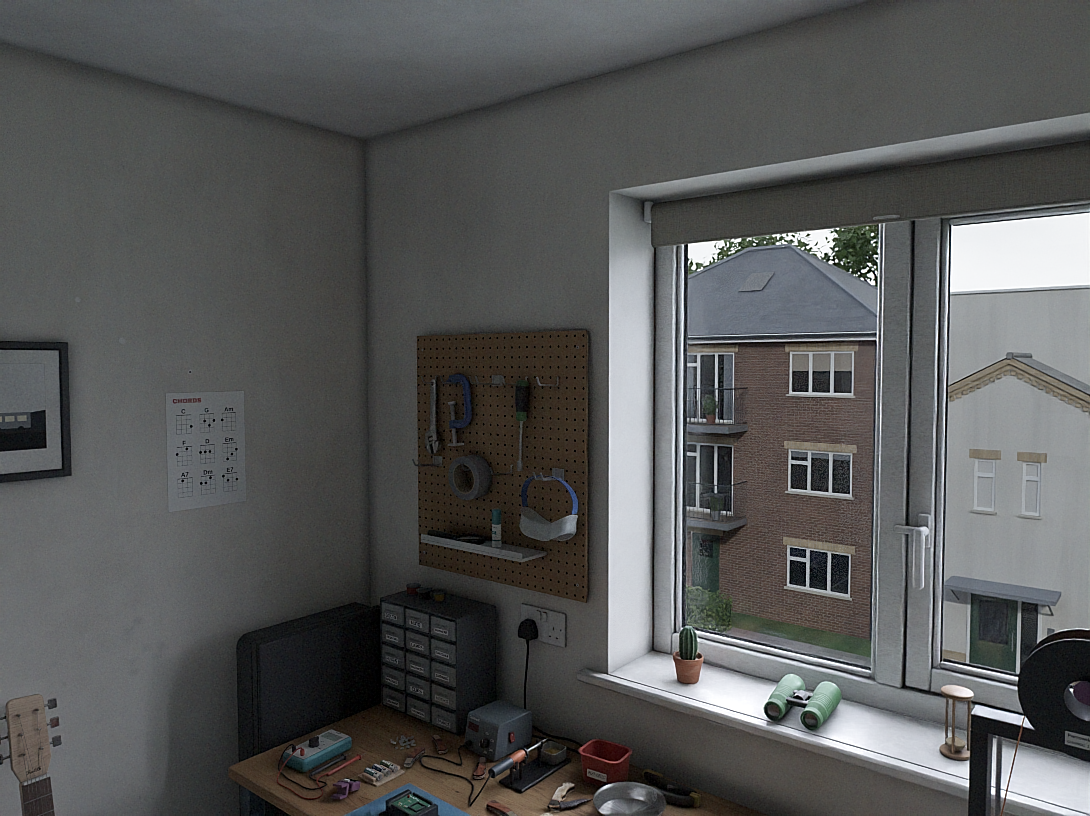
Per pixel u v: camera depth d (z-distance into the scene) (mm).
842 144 1547
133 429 1929
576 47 1726
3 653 1729
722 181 1790
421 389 2287
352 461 2435
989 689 1617
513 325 2092
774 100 1629
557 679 2043
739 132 1679
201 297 2051
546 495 2012
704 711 1743
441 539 2115
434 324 2278
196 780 2077
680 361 2038
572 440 1954
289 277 2249
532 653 2093
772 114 1632
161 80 1922
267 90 1994
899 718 1695
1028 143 1481
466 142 2173
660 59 1790
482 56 1775
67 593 1825
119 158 1886
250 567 2180
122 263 1898
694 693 1826
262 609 2212
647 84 1813
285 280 2239
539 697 2083
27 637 1764
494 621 2123
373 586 2493
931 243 1654
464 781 1808
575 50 1742
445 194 2231
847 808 1589
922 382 1675
